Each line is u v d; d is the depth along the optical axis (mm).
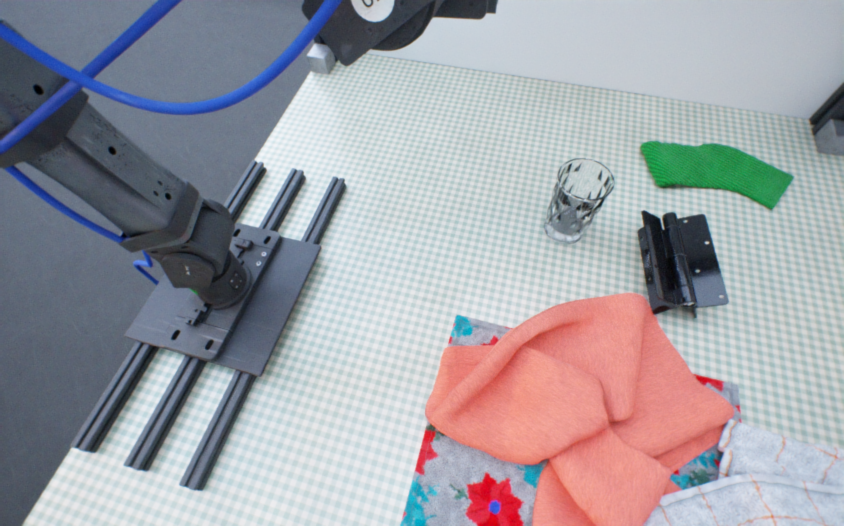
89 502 468
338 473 474
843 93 660
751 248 600
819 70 657
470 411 487
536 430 453
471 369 519
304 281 569
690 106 748
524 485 458
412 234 631
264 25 2402
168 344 518
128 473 481
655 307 552
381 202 664
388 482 468
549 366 479
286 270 577
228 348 524
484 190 669
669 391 492
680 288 526
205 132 1981
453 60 814
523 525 440
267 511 457
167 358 548
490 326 551
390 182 683
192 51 2302
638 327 513
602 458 444
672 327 546
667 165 658
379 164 704
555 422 450
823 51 634
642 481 416
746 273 581
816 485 424
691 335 540
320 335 556
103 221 1738
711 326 545
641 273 586
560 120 741
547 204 651
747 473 437
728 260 592
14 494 1242
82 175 333
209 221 449
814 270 580
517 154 705
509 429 471
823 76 662
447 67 824
